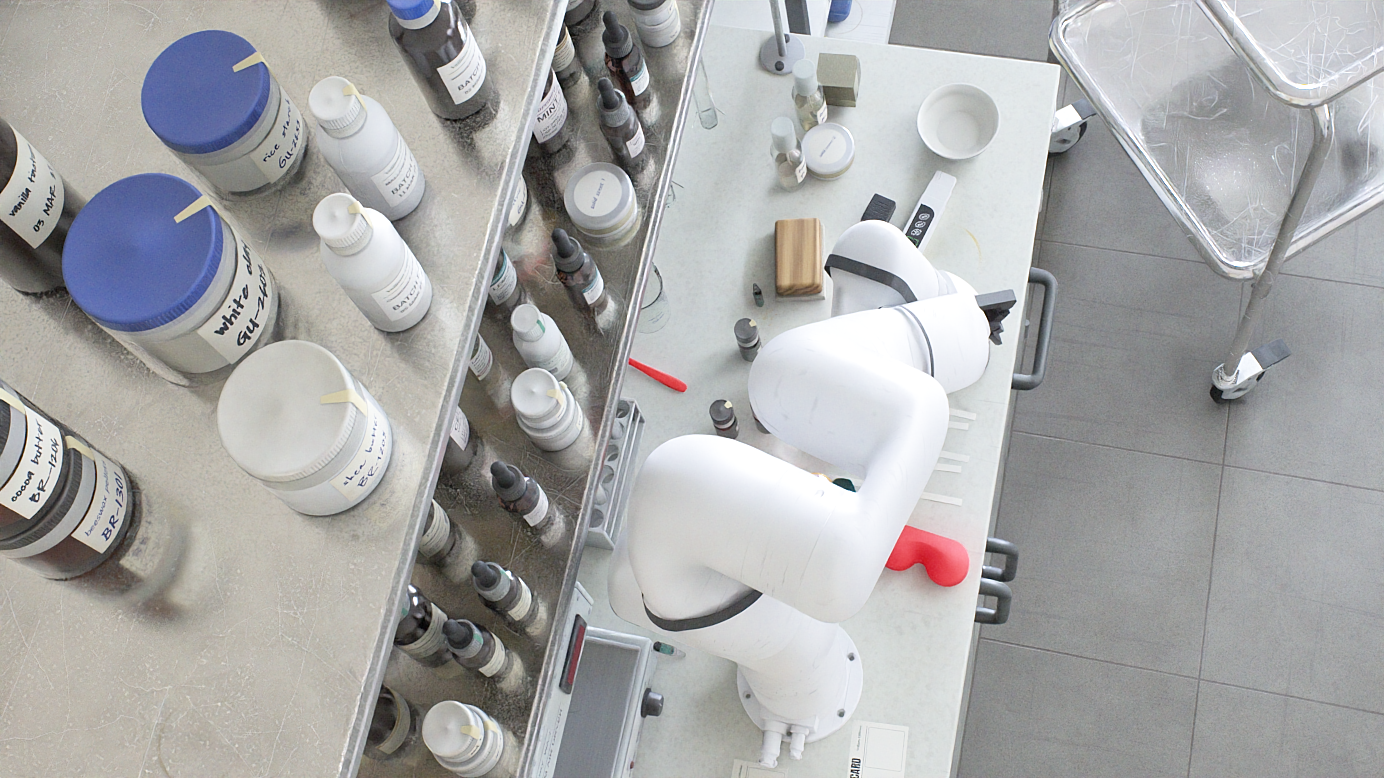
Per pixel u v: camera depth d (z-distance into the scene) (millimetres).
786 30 2121
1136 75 2343
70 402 1032
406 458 988
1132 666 2498
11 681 971
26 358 1047
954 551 1652
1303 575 2511
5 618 986
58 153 1100
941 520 1692
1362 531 2523
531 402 1307
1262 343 2649
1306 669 2462
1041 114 1840
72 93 1115
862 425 1141
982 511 1689
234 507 992
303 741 935
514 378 1394
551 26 1088
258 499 991
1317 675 2457
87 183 1088
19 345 1051
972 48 2910
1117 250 2739
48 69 1125
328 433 918
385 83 1085
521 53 1079
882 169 1842
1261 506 2557
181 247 947
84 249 955
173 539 990
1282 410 2606
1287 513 2548
